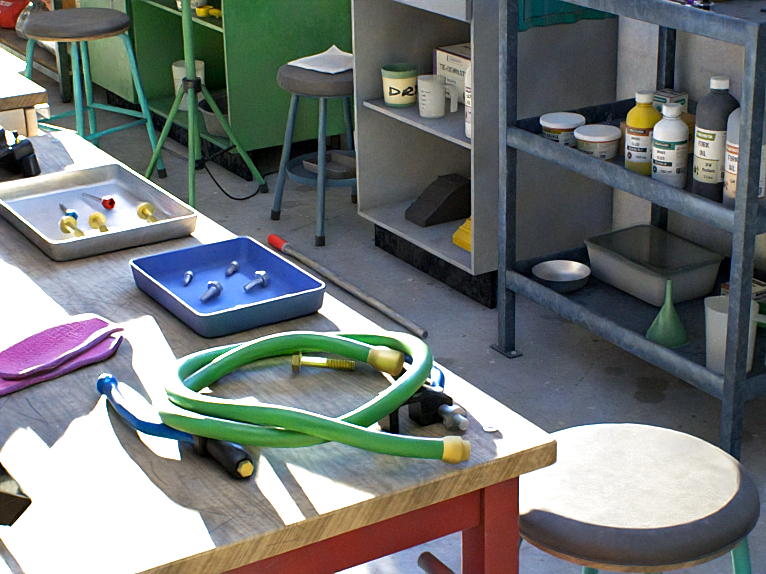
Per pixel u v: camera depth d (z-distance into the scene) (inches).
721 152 111.38
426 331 140.08
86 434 53.90
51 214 76.54
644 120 118.11
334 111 189.64
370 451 52.20
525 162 143.12
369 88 157.20
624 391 128.83
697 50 135.34
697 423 122.96
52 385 57.80
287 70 162.92
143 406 55.91
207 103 193.46
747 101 103.13
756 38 101.20
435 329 142.22
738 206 106.05
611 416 124.49
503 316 135.28
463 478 50.89
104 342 60.95
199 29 208.03
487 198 142.08
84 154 86.85
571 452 71.87
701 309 127.84
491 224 143.26
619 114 135.69
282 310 62.71
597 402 126.98
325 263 159.27
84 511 48.81
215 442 51.36
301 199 179.51
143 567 45.59
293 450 52.40
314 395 56.45
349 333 59.36
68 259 70.32
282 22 182.14
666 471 69.90
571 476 69.68
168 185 185.83
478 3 134.92
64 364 59.05
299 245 164.63
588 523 65.83
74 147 88.24
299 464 51.44
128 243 71.55
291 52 183.99
